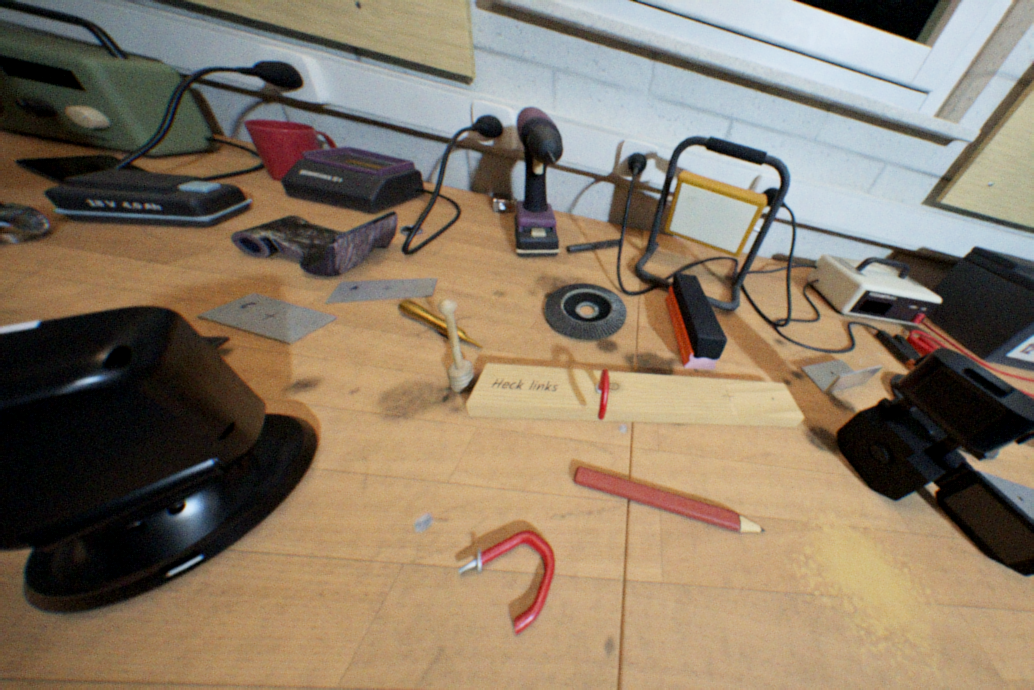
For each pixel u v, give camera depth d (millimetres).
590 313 396
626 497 216
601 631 162
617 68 541
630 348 356
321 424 214
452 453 218
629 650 159
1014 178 608
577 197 681
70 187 312
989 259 570
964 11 522
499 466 218
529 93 565
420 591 159
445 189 644
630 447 256
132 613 134
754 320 478
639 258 576
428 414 238
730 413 286
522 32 514
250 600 144
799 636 179
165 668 125
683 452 260
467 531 184
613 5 536
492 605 161
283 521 169
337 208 473
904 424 265
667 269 563
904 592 209
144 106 446
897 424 262
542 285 424
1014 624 209
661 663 157
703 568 195
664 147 578
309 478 188
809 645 176
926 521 258
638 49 525
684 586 186
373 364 263
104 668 122
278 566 155
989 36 552
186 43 495
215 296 284
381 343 283
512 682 142
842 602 197
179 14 496
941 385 235
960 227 663
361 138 615
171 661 127
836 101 533
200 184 361
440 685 137
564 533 194
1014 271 527
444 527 183
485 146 583
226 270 314
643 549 197
